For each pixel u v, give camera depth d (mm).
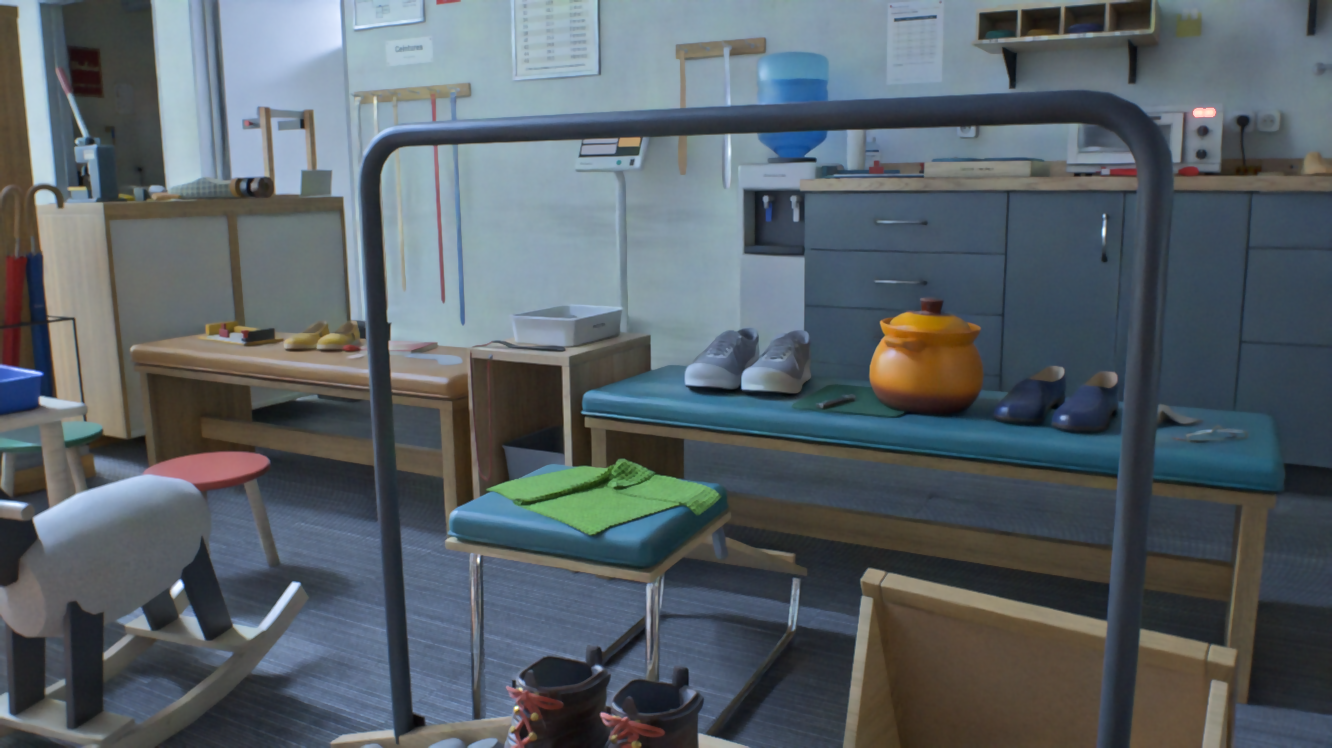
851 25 3913
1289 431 2907
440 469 2848
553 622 2182
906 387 2038
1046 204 3131
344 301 4238
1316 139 3244
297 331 4033
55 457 2100
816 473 3276
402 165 5097
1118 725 1043
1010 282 3221
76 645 1611
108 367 3396
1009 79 3614
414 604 2282
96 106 10107
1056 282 3154
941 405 2037
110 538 1664
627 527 1438
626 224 4533
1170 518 2785
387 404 1481
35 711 1666
